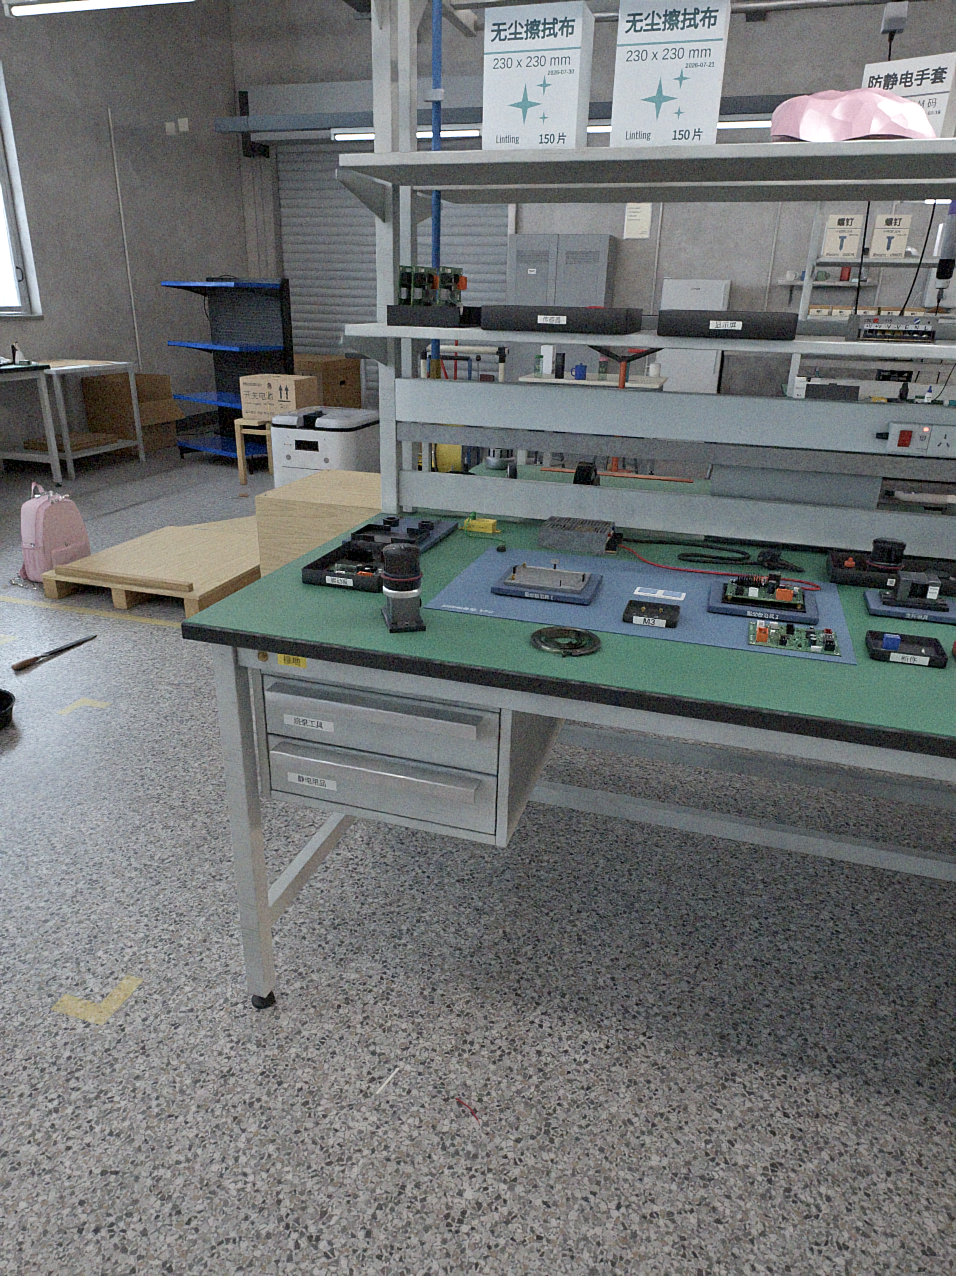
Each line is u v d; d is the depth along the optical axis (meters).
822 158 1.272
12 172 6.014
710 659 1.200
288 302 6.142
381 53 1.608
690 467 6.950
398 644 1.226
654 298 7.732
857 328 1.352
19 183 6.028
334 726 1.348
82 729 2.604
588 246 7.314
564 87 1.338
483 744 1.274
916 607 1.377
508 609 1.368
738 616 1.361
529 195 1.820
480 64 7.480
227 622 1.292
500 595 1.431
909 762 1.064
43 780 2.331
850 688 1.120
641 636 1.273
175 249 7.692
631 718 1.160
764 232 7.282
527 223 7.831
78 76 6.383
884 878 2.014
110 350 7.085
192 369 8.160
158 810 2.209
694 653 1.219
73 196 6.492
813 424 1.607
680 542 1.756
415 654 1.193
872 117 1.251
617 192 1.734
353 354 6.021
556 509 1.837
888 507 2.223
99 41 6.531
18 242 6.189
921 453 1.543
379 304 1.782
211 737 2.576
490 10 1.332
